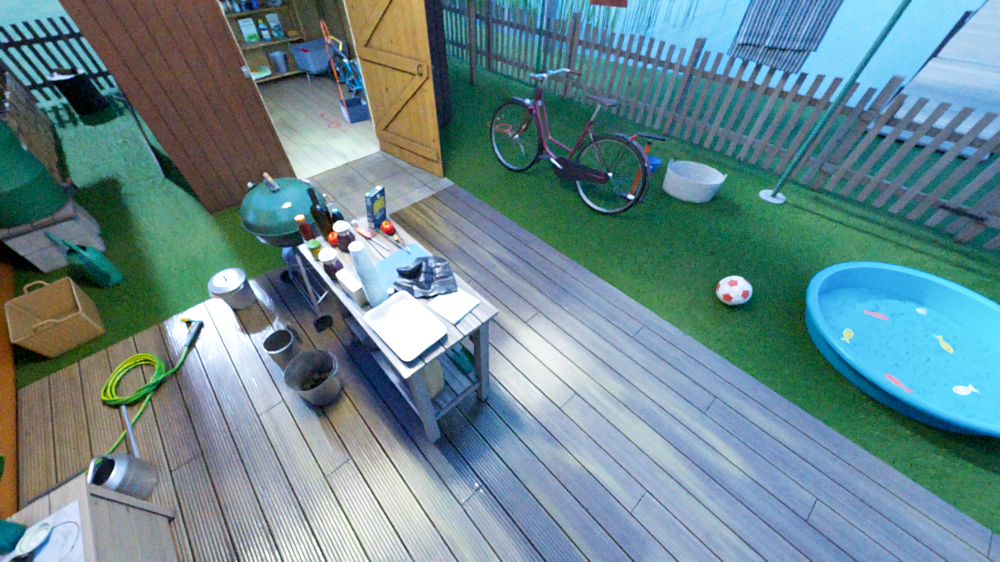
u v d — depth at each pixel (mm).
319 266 1760
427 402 1662
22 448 2023
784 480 1864
